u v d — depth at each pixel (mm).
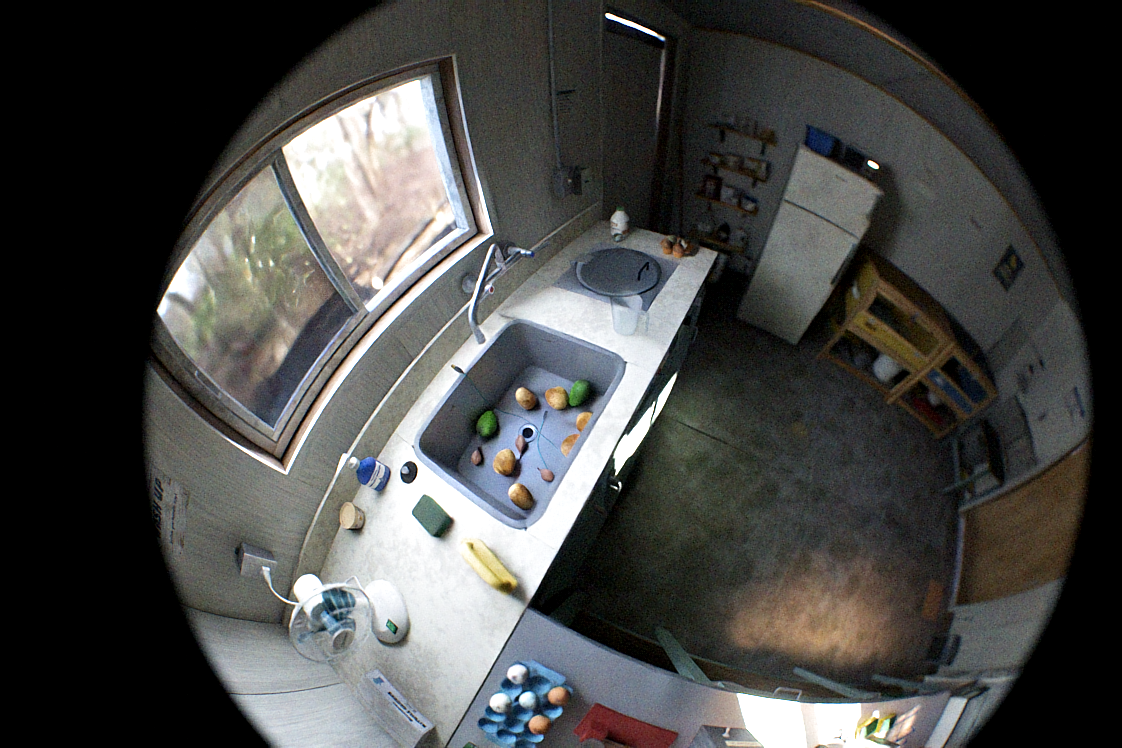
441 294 687
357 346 532
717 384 1864
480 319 867
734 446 1661
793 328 1907
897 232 1186
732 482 1558
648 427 1357
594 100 687
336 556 504
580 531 766
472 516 603
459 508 609
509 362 960
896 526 1368
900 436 1702
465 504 615
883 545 1314
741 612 1219
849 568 1275
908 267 1319
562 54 411
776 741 323
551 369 1034
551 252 1039
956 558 1127
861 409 1811
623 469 1110
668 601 1264
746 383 1876
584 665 461
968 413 1237
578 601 1013
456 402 788
